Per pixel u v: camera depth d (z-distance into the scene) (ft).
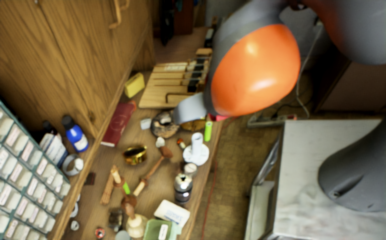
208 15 4.521
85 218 2.624
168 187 2.425
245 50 1.100
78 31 1.575
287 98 4.705
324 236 2.210
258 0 1.047
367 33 0.792
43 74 1.626
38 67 1.583
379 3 0.734
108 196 2.544
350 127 2.460
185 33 3.169
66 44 1.504
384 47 0.801
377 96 3.749
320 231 2.234
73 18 1.503
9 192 1.602
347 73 3.604
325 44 4.306
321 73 4.570
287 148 2.597
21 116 2.233
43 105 1.954
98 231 2.469
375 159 1.844
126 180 2.620
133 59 2.437
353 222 2.174
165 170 2.504
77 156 2.032
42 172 1.798
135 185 2.561
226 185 4.506
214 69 1.263
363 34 0.801
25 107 2.071
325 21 0.901
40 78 1.673
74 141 2.010
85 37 1.654
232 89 1.185
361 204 2.127
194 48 3.050
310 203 2.341
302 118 4.417
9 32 1.405
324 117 4.345
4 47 1.525
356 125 2.448
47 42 1.377
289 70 1.067
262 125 4.619
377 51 0.821
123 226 2.440
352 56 0.889
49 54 1.452
